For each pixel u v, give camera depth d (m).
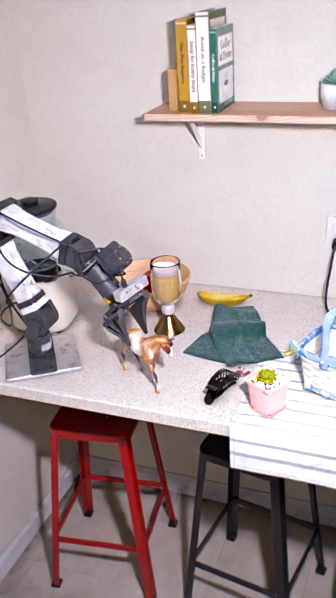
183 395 1.649
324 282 2.068
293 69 1.835
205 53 1.724
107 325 1.666
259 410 1.556
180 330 1.926
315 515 2.164
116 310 1.639
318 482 1.509
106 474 2.754
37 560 2.386
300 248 2.049
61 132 2.171
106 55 2.008
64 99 2.118
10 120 2.103
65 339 1.916
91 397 1.664
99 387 1.702
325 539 2.396
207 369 1.749
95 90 2.068
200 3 1.849
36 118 2.182
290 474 1.528
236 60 1.879
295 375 1.698
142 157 2.107
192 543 2.052
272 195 2.009
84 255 1.624
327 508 2.429
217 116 1.770
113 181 2.180
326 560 2.312
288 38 1.806
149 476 2.672
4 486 2.289
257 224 2.066
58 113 2.146
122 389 1.688
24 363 1.811
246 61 1.871
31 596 2.249
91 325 2.003
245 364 1.760
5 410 2.246
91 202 2.243
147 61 1.971
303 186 1.964
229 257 2.148
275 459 1.523
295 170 1.952
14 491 2.352
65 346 1.880
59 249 1.625
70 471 2.709
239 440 1.537
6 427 2.263
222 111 1.805
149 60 1.967
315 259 2.047
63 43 2.040
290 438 1.488
